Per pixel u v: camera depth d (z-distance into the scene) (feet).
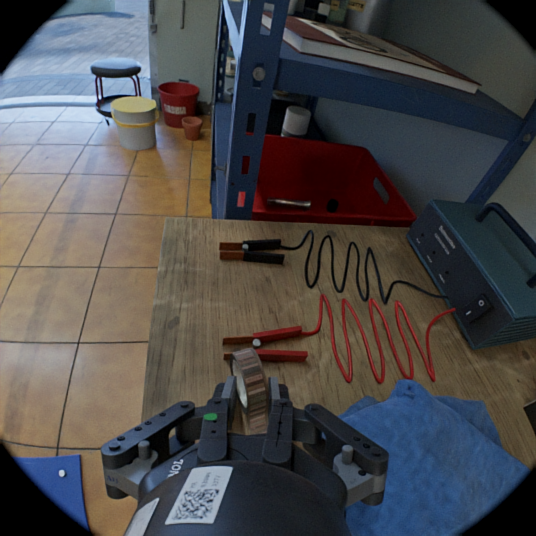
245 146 1.082
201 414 0.526
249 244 1.025
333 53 1.026
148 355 0.732
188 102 6.259
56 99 6.793
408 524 0.509
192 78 6.715
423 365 0.868
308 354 0.823
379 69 1.103
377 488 0.381
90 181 4.827
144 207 4.644
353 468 0.399
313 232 1.195
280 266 1.031
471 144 1.636
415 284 1.105
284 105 3.891
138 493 0.320
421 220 1.176
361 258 1.144
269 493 0.231
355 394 0.769
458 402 0.759
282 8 0.762
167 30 5.825
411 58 1.209
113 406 2.668
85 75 8.242
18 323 2.962
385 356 0.866
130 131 5.409
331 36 1.115
